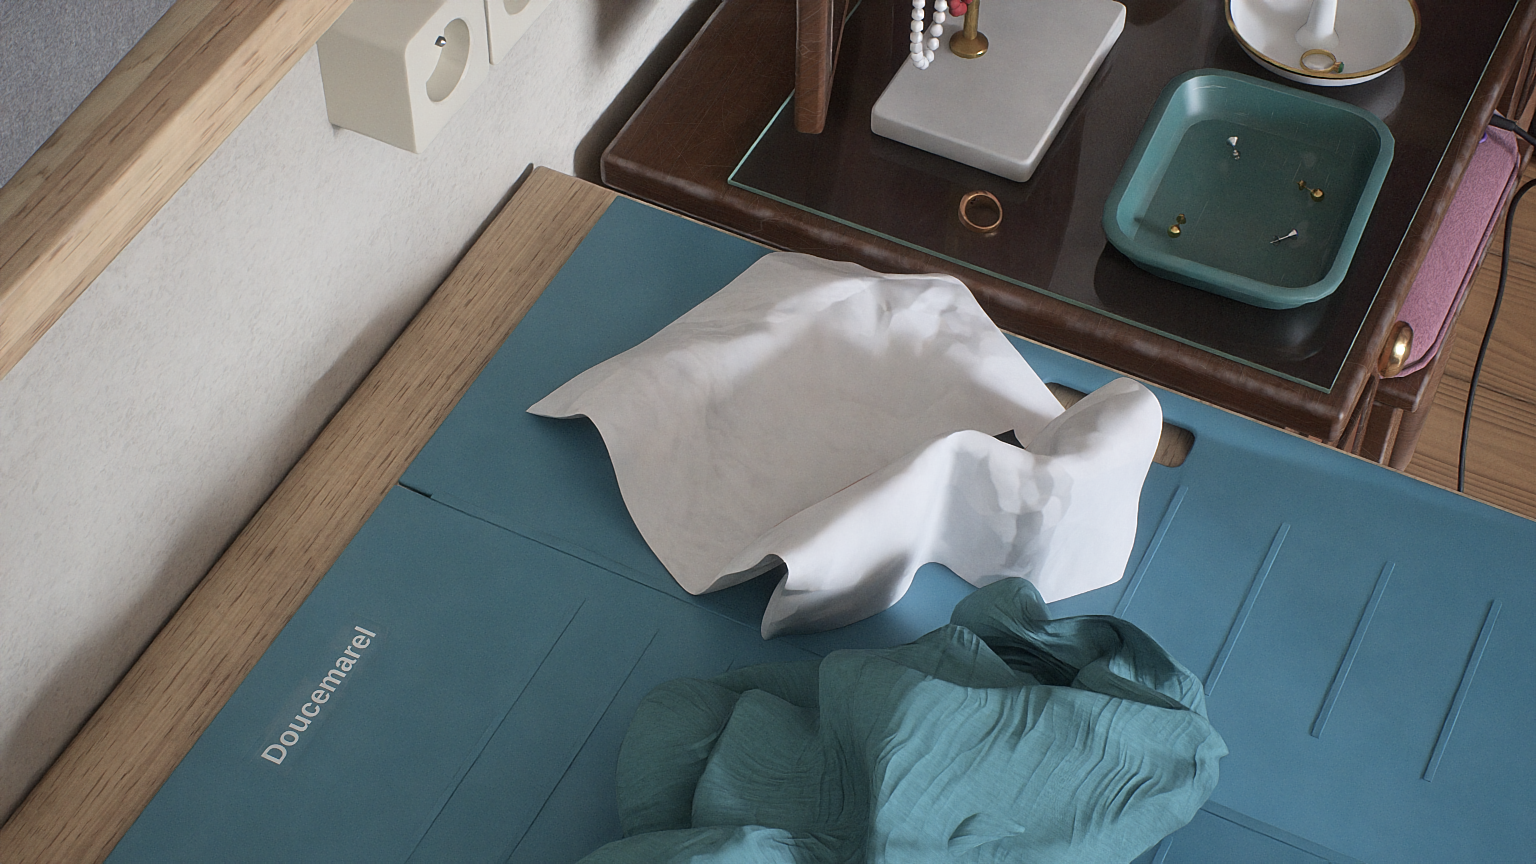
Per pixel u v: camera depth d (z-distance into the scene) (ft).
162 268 3.688
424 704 3.881
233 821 3.747
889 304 4.330
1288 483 4.169
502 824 3.747
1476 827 3.754
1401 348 5.001
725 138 4.851
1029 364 4.332
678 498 4.106
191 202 3.698
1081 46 4.925
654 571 4.046
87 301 3.543
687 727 3.554
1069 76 4.870
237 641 3.998
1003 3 5.005
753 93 4.932
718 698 3.660
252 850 3.716
